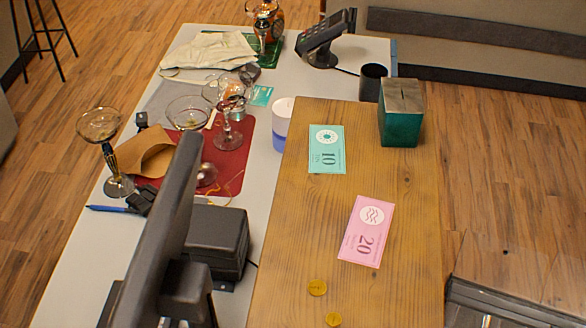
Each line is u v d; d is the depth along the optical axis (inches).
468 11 102.85
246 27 65.40
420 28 106.88
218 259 37.52
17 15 114.25
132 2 142.73
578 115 109.20
